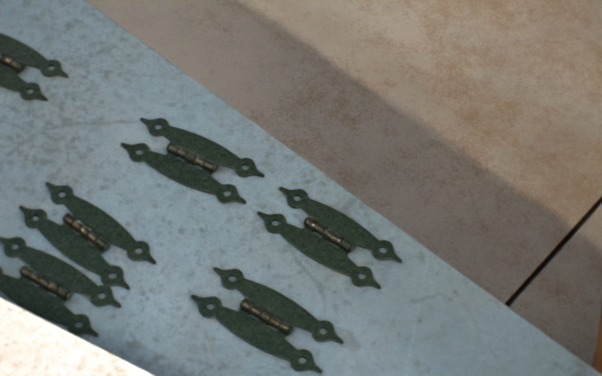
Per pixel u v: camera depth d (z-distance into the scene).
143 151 0.885
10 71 0.916
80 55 0.929
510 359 0.816
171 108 0.908
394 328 0.824
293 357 0.807
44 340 0.764
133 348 0.805
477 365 0.813
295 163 0.889
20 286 0.822
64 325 0.811
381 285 0.840
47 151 0.882
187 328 0.815
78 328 0.808
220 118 0.906
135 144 0.888
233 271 0.838
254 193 0.873
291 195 0.872
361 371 0.806
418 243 0.860
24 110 0.900
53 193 0.862
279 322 0.814
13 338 0.764
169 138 0.892
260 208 0.867
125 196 0.866
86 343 0.765
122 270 0.833
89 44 0.936
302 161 0.890
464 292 0.841
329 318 0.825
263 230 0.858
